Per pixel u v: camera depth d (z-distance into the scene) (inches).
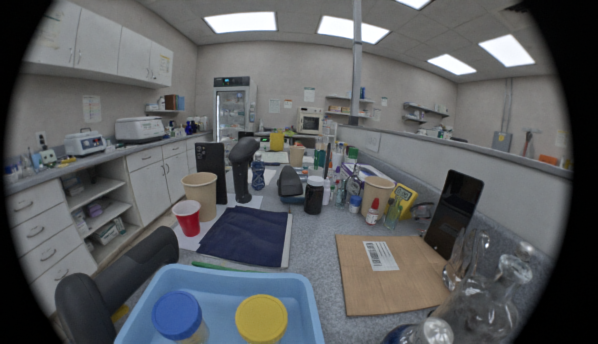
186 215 9.64
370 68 111.69
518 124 54.62
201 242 10.11
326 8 63.28
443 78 110.08
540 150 38.58
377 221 14.00
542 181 3.11
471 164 8.63
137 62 45.78
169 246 7.32
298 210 15.86
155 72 57.88
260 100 119.41
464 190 7.39
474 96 93.13
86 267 21.42
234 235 11.04
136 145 46.82
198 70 111.24
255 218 13.44
